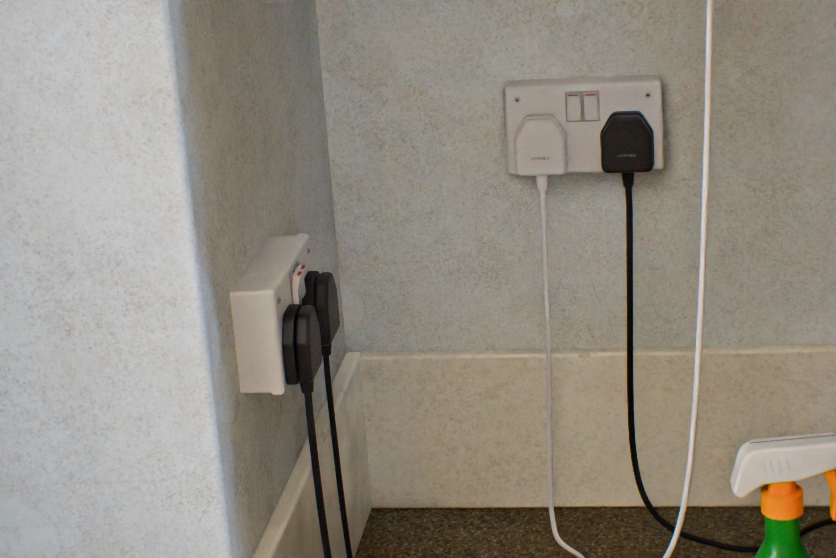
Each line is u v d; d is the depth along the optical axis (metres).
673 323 1.765
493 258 1.768
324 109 1.738
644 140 1.653
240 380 1.380
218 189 1.332
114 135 1.246
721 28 1.666
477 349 1.801
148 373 1.301
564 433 1.801
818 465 1.407
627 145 1.656
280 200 1.537
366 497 1.824
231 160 1.373
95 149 1.251
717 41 1.670
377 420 1.823
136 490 1.334
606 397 1.782
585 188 1.732
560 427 1.799
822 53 1.661
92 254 1.277
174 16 1.227
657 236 1.738
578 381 1.781
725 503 1.803
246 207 1.417
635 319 1.769
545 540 1.765
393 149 1.745
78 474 1.336
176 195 1.254
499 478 1.826
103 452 1.327
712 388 1.765
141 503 1.337
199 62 1.288
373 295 1.797
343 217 1.774
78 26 1.223
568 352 1.776
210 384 1.301
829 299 1.737
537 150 1.669
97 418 1.319
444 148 1.738
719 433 1.779
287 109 1.574
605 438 1.797
